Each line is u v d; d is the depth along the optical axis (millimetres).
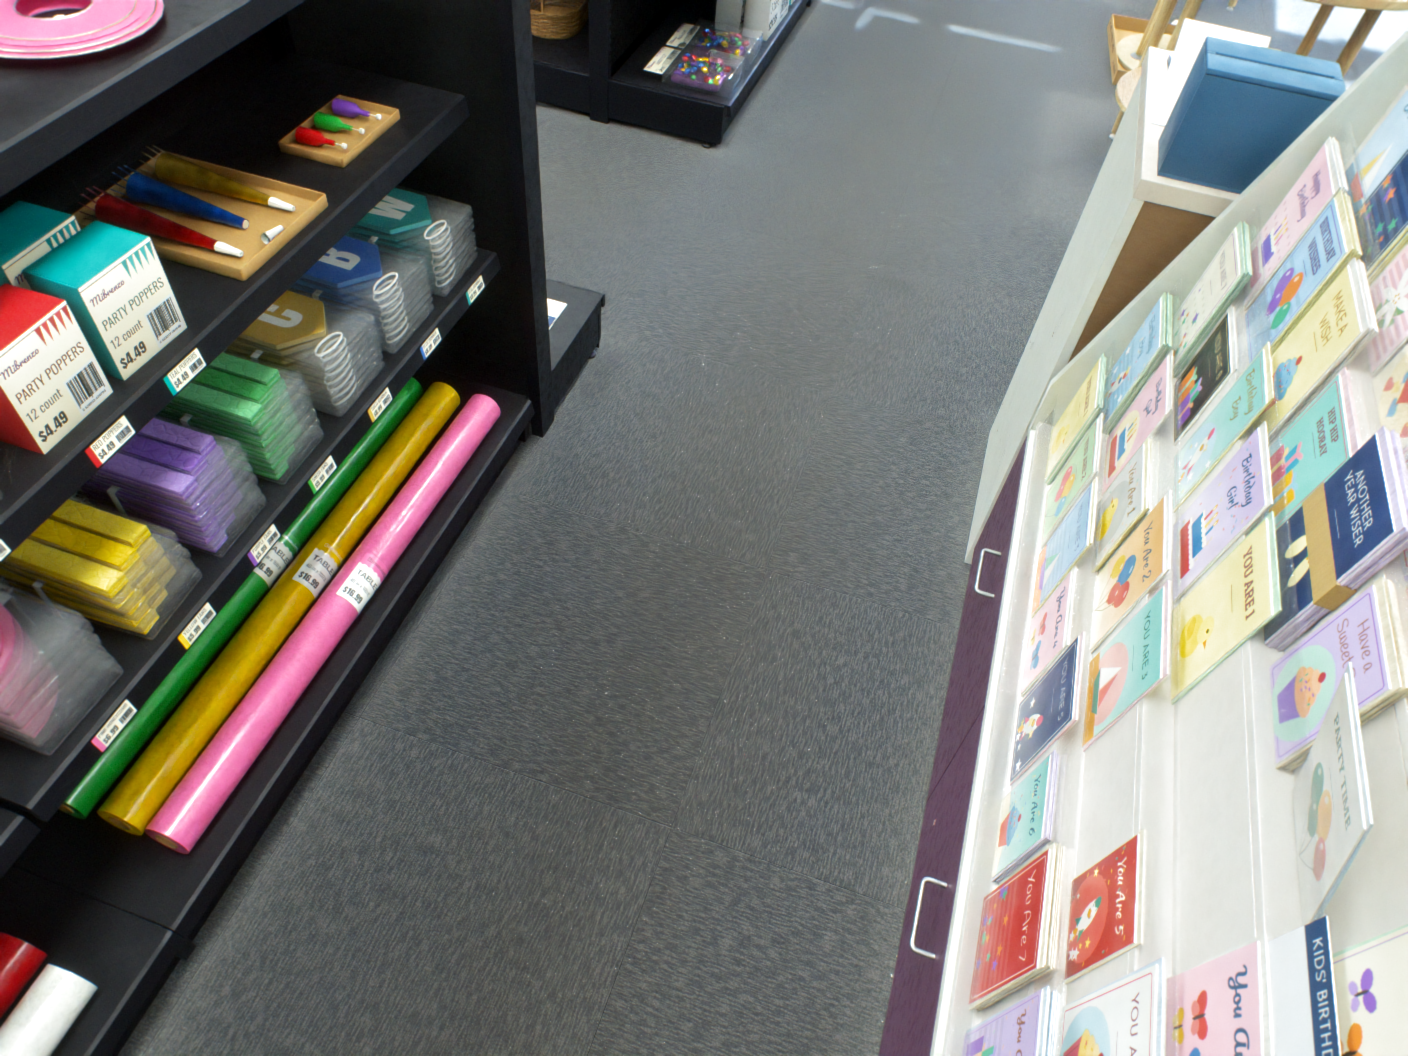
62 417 1060
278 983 1480
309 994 1474
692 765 1764
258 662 1608
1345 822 682
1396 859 700
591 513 2132
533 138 1750
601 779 1733
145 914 1388
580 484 2185
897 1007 1360
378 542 1760
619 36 3173
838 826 1710
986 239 2955
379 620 1737
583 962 1533
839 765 1786
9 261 1055
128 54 1063
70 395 1062
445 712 1795
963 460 2328
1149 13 4194
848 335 2603
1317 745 775
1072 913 1024
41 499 1028
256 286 1264
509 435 2065
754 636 1956
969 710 1504
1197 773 951
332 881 1584
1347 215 1126
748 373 2473
